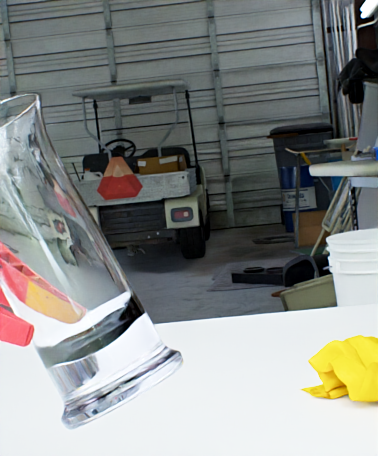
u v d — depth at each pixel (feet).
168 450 3.732
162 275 29.277
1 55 42.922
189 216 31.717
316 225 32.831
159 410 4.316
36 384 5.066
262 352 5.271
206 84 42.418
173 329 6.203
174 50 42.380
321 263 23.678
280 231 39.074
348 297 9.276
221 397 4.428
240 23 42.145
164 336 6.003
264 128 42.389
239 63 42.266
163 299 24.602
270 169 42.363
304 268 24.609
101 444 3.899
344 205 24.935
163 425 4.076
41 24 42.710
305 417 3.980
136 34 42.471
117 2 42.356
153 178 31.239
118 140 37.272
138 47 42.504
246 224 42.591
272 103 42.295
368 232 9.958
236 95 42.285
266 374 4.771
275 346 5.388
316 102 42.169
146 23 42.270
